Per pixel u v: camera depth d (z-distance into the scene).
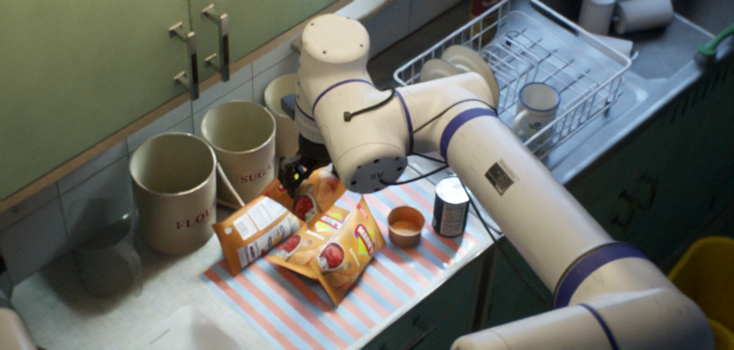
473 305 2.526
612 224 2.874
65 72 1.623
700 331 1.348
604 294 1.395
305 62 1.833
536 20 2.813
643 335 1.328
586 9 2.969
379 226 2.381
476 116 1.746
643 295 1.369
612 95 2.665
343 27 1.837
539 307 2.839
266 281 2.281
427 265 2.321
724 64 2.769
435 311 2.388
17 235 2.180
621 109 2.637
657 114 2.633
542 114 2.460
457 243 2.359
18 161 1.652
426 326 2.324
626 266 1.417
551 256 1.504
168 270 2.291
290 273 2.295
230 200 2.393
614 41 2.924
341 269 2.226
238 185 2.357
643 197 2.943
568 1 3.020
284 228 2.318
